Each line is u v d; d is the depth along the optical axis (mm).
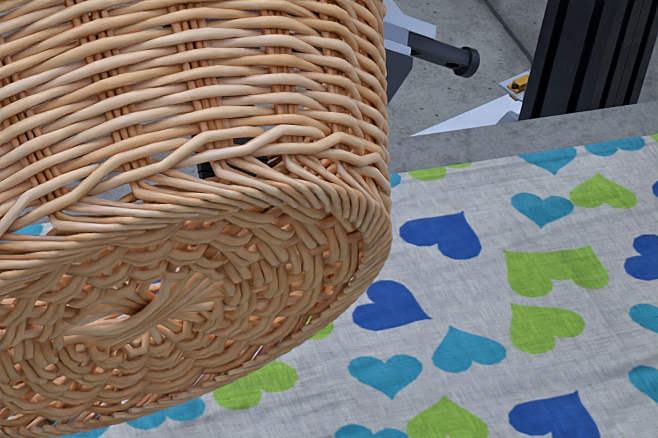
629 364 804
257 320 567
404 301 830
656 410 779
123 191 885
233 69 472
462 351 804
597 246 875
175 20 469
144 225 453
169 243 481
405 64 662
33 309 487
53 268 455
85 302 489
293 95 480
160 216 452
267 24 483
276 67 482
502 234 878
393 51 661
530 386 787
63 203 450
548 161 932
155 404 577
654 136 958
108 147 455
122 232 452
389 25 666
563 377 794
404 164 922
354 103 503
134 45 465
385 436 755
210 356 577
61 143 457
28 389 537
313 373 785
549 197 906
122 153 453
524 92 1267
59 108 457
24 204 452
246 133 466
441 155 931
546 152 939
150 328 524
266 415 761
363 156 499
